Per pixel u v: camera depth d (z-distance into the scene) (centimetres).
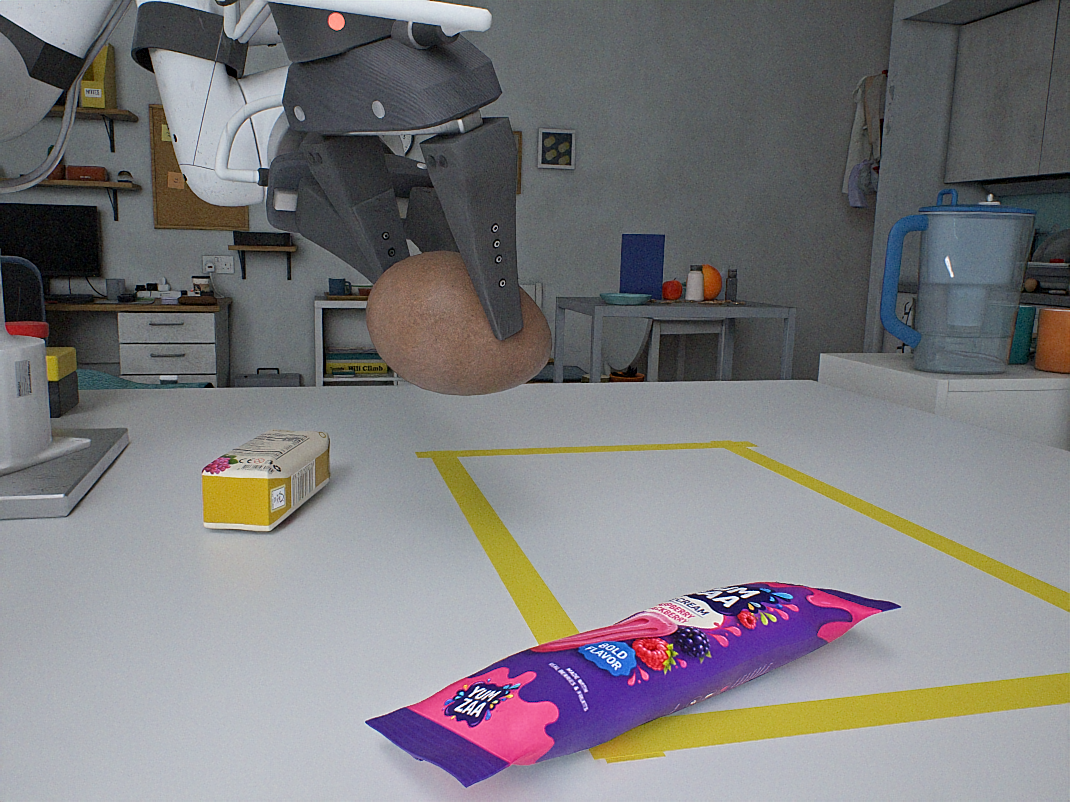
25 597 38.9
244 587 40.7
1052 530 52.3
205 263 438.8
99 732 28.5
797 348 523.1
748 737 29.2
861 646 36.2
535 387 100.0
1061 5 361.9
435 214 44.9
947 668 34.5
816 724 30.1
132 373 383.4
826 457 69.5
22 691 31.0
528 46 457.8
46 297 385.9
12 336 59.8
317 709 30.3
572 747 25.9
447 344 34.5
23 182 62.7
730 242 501.9
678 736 29.1
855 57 500.3
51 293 425.9
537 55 459.6
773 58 489.3
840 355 154.1
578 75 466.2
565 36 461.3
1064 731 30.1
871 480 62.8
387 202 37.8
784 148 499.8
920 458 69.9
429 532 49.1
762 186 500.6
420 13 25.9
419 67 28.9
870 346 439.3
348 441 70.8
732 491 59.0
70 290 415.1
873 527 52.0
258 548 45.8
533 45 458.3
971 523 53.3
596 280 487.6
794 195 506.1
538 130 465.3
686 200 491.7
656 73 475.6
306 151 36.8
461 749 24.7
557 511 53.5
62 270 410.4
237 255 442.4
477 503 54.7
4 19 58.9
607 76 469.9
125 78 417.6
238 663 33.4
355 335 460.9
